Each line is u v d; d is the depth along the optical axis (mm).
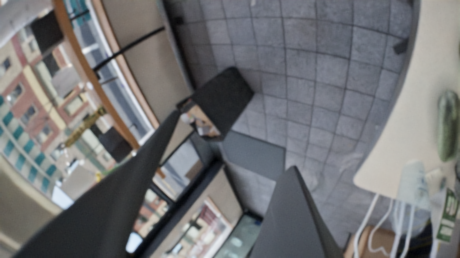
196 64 1624
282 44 1035
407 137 234
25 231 520
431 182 226
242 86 1379
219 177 2788
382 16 553
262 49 1144
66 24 446
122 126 867
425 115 185
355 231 2065
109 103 769
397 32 547
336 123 1185
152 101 1476
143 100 1394
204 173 2686
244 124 1844
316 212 60
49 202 807
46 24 405
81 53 566
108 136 974
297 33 927
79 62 573
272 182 2386
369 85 851
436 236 146
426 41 124
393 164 289
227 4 1023
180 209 2313
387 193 347
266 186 2585
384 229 1580
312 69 1033
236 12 1037
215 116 1178
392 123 245
